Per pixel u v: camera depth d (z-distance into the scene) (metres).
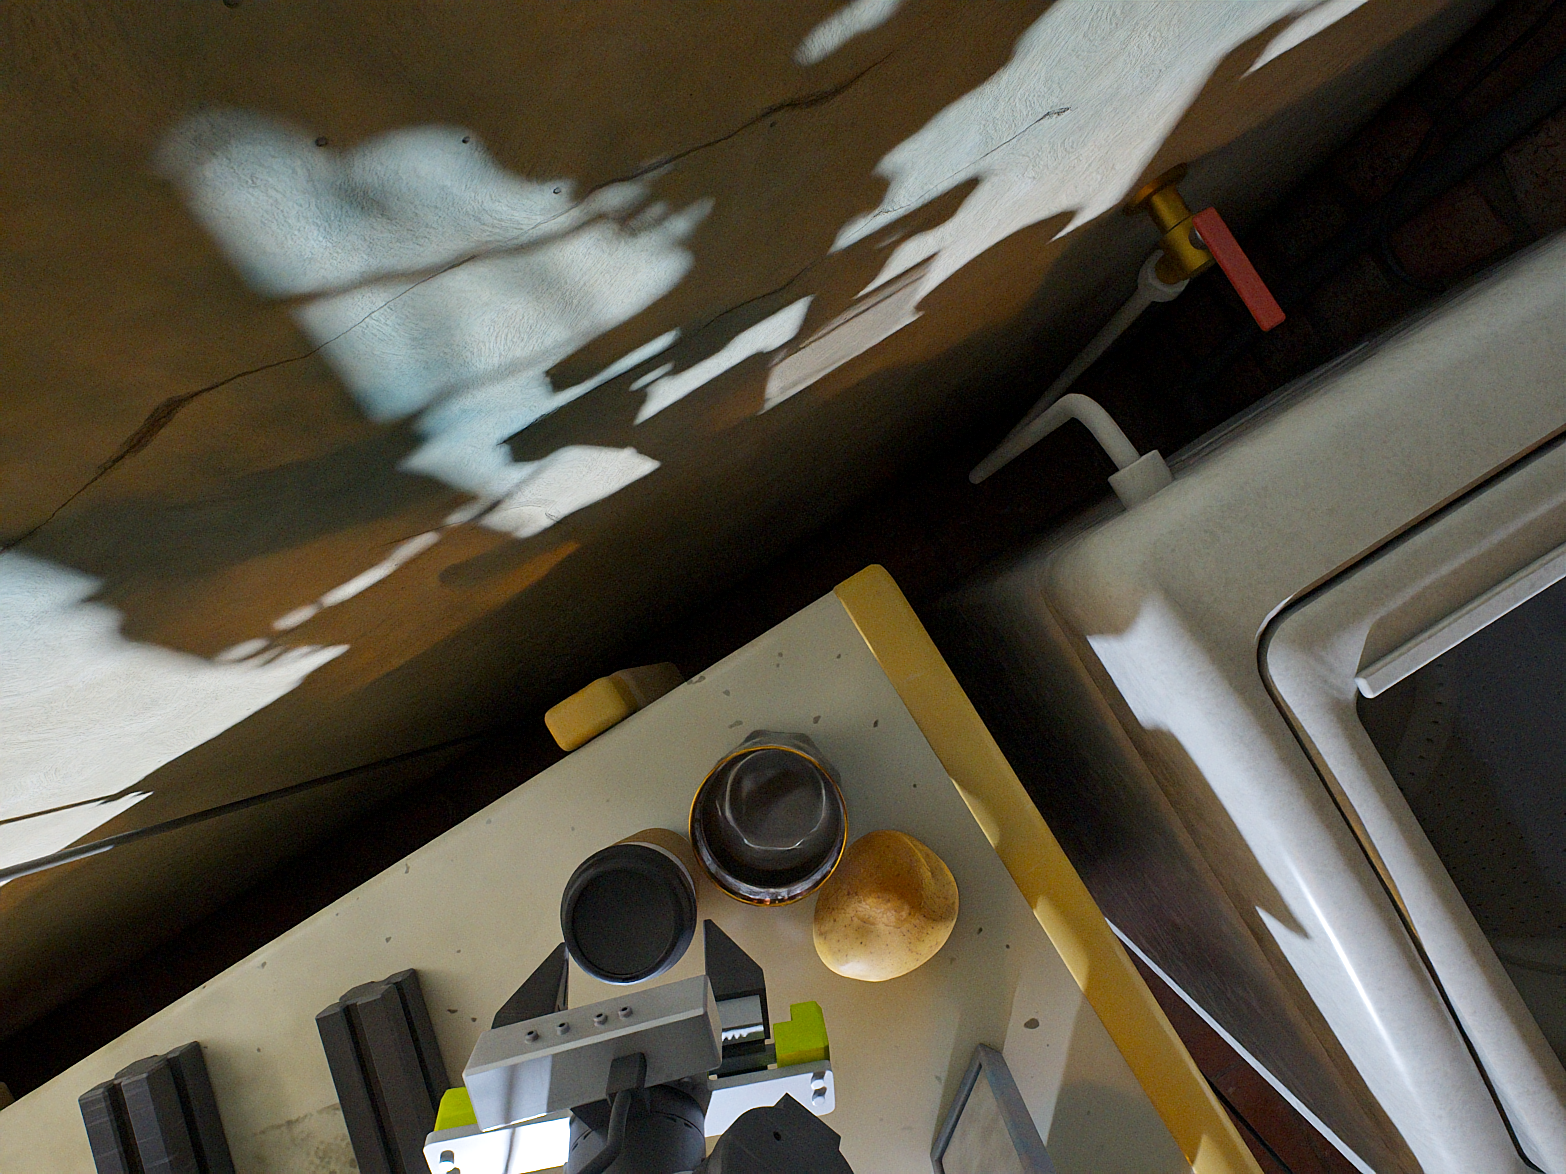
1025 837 0.518
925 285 0.490
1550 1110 0.456
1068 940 0.515
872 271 0.419
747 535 0.983
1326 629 0.440
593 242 0.257
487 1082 0.312
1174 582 0.449
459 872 0.519
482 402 0.311
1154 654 0.455
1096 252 0.664
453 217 0.212
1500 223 0.757
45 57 0.129
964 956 0.516
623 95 0.206
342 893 1.408
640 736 0.522
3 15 0.122
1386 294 0.904
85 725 0.374
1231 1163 0.509
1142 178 0.542
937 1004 0.514
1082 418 0.549
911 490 1.435
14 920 0.638
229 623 0.362
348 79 0.160
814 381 0.544
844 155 0.296
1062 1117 0.511
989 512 1.433
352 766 0.875
